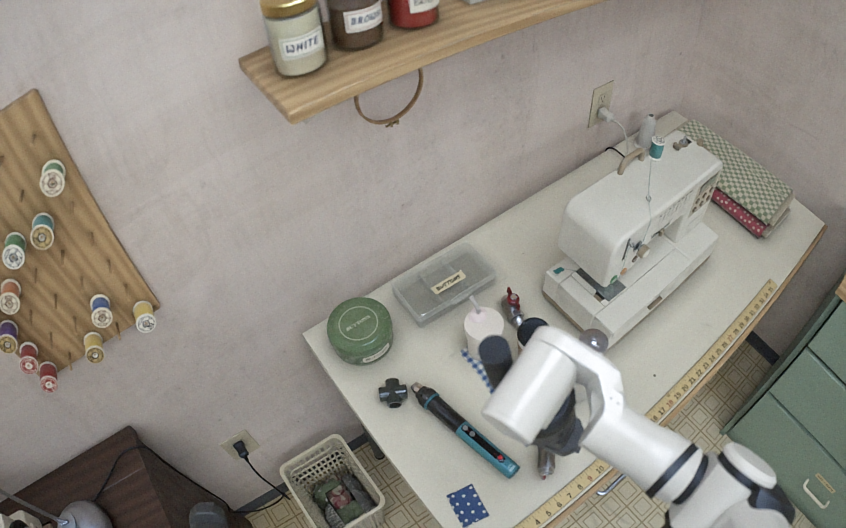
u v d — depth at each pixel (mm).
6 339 626
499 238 1283
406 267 1271
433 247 1287
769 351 1768
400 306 1176
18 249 574
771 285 1138
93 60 564
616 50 1245
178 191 776
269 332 1112
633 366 1046
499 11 740
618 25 1187
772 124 1368
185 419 1107
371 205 1071
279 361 1193
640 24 1238
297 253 1025
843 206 1251
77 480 887
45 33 494
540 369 556
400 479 1641
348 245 1101
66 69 544
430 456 957
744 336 1063
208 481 1319
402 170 1063
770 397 1332
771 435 1376
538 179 1387
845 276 995
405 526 1538
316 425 1475
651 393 1003
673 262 1098
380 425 1002
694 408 1712
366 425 1003
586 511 1526
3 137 515
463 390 1042
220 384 1112
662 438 517
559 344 566
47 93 543
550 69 1141
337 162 948
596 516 1511
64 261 683
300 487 1629
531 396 544
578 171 1419
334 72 650
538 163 1341
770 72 1285
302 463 1573
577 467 922
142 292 819
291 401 1323
